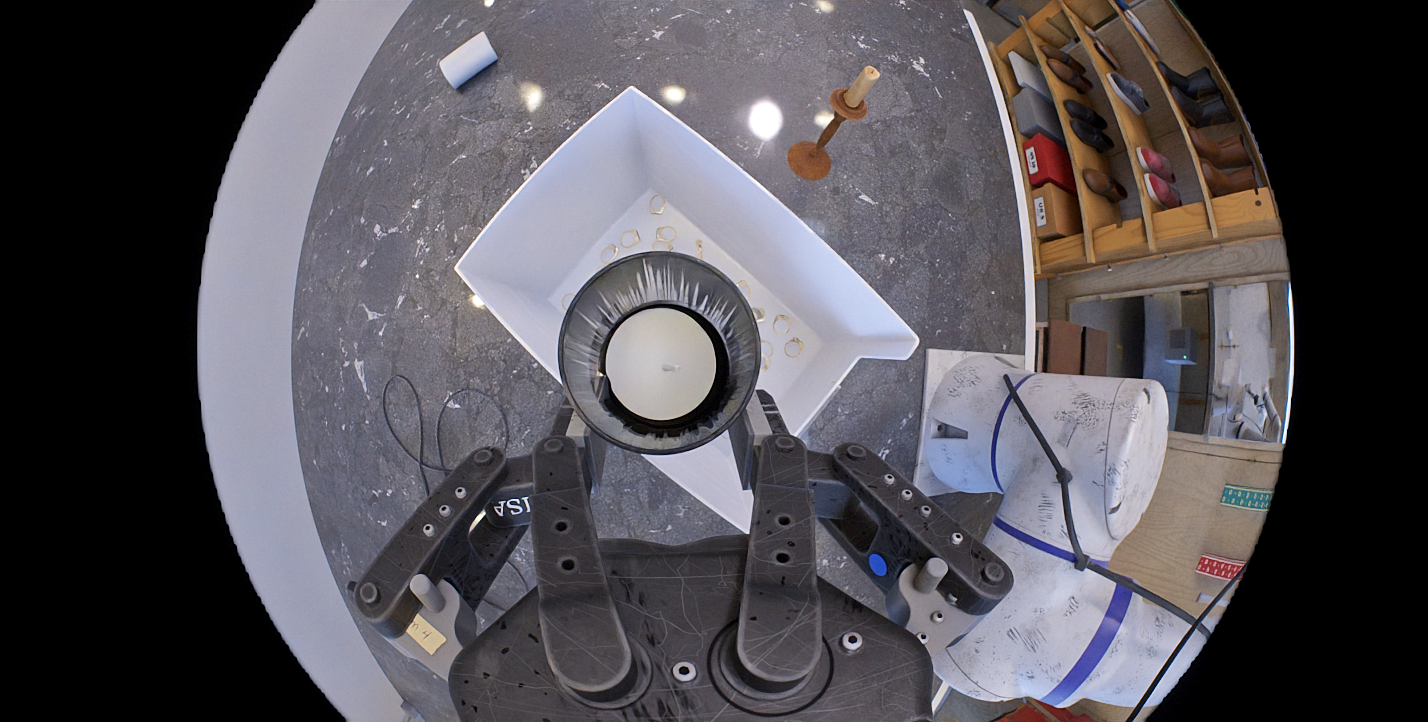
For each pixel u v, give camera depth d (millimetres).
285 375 290
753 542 62
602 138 249
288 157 199
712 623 51
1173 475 643
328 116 273
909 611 59
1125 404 206
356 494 338
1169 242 589
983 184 498
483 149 385
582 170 262
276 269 247
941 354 466
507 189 392
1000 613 230
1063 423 266
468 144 381
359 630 297
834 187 456
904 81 481
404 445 363
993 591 53
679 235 416
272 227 211
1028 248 515
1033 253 1192
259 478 161
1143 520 731
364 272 351
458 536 57
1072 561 205
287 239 265
